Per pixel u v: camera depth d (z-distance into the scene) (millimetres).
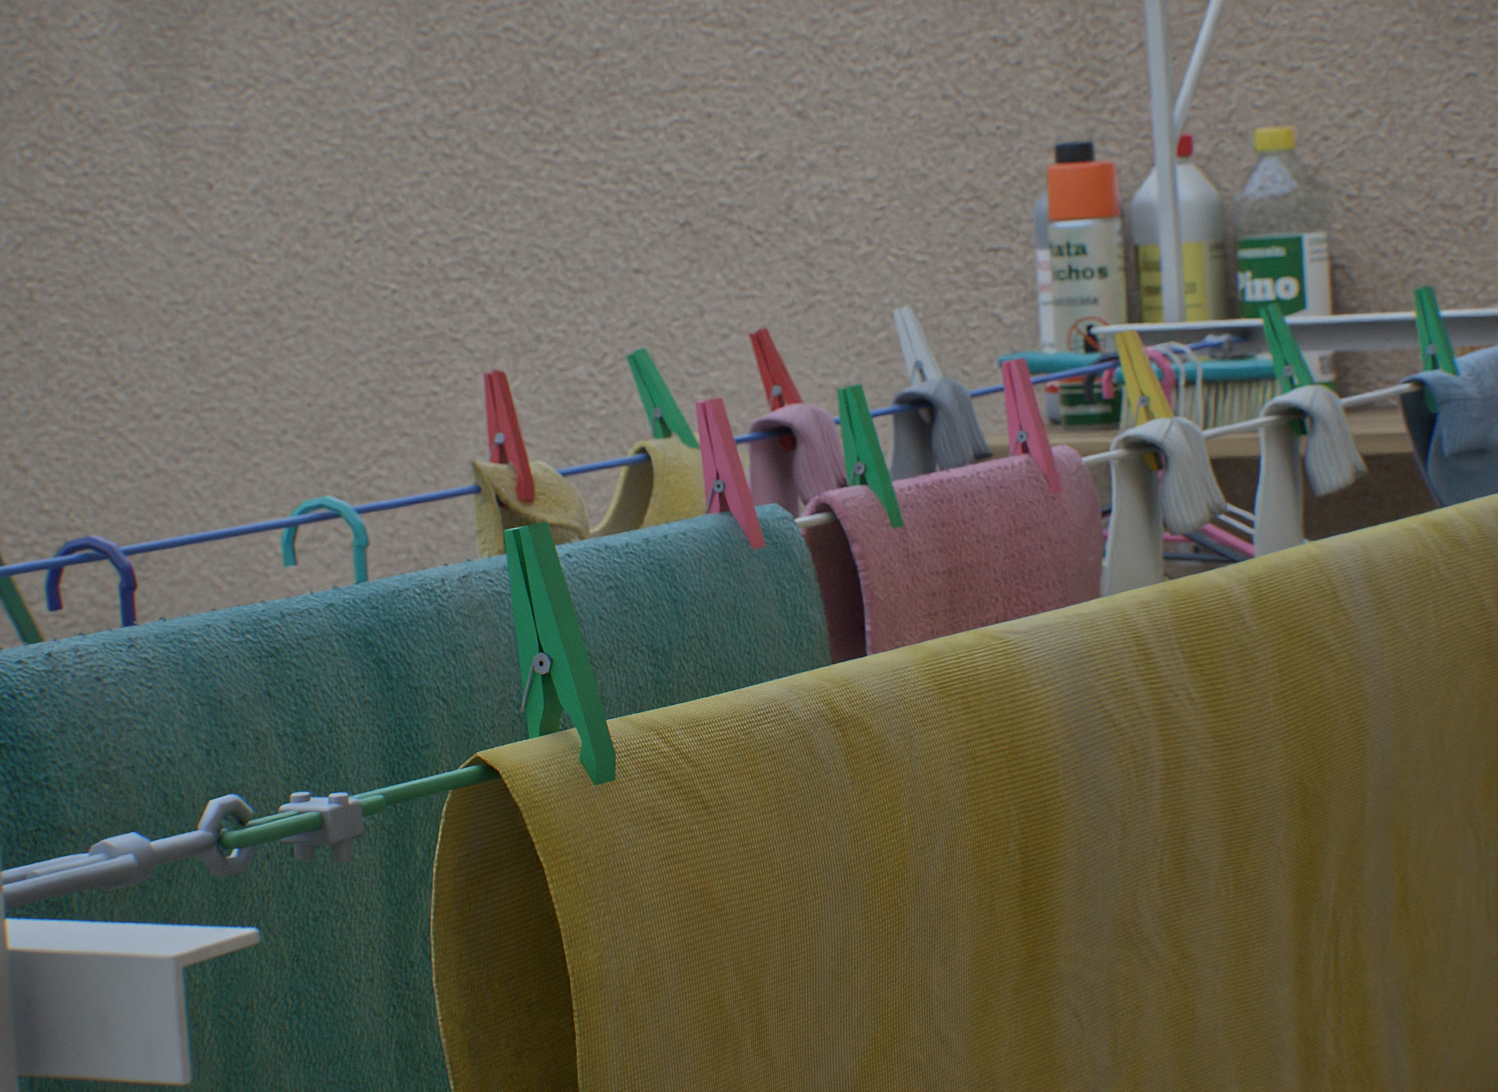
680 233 4191
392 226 4372
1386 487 3832
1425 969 1631
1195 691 1476
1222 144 3878
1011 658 1376
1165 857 1446
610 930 1152
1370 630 1600
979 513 2034
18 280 4639
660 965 1170
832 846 1261
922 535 1984
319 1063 1580
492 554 2282
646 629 1770
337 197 4404
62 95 4578
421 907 1640
